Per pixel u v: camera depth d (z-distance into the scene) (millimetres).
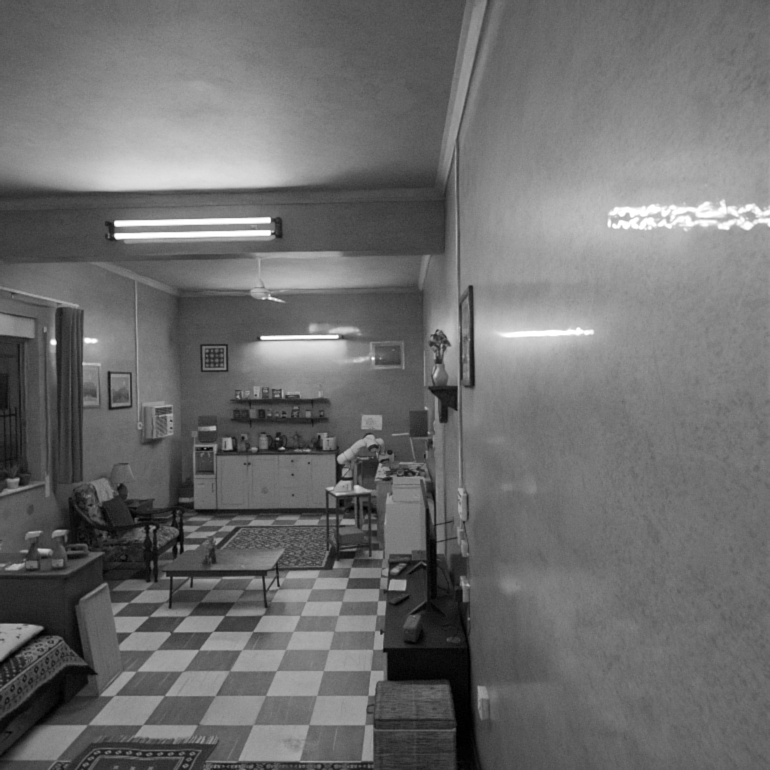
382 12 2218
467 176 2807
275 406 8828
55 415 5657
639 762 834
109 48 2428
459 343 3103
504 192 1832
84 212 4371
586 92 1024
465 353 2928
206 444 8525
